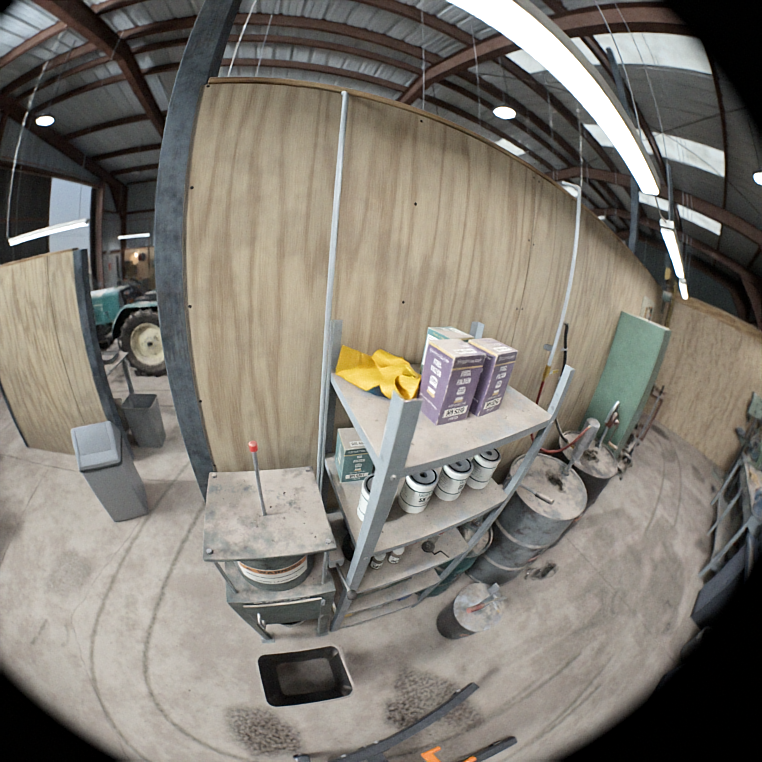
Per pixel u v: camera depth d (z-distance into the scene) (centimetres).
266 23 175.0
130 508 139.9
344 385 70.7
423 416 59.1
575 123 247.1
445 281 81.0
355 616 101.9
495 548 116.1
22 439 154.1
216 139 49.3
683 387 216.8
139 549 120.9
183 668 53.0
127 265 739.9
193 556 131.9
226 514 57.7
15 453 132.3
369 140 59.2
